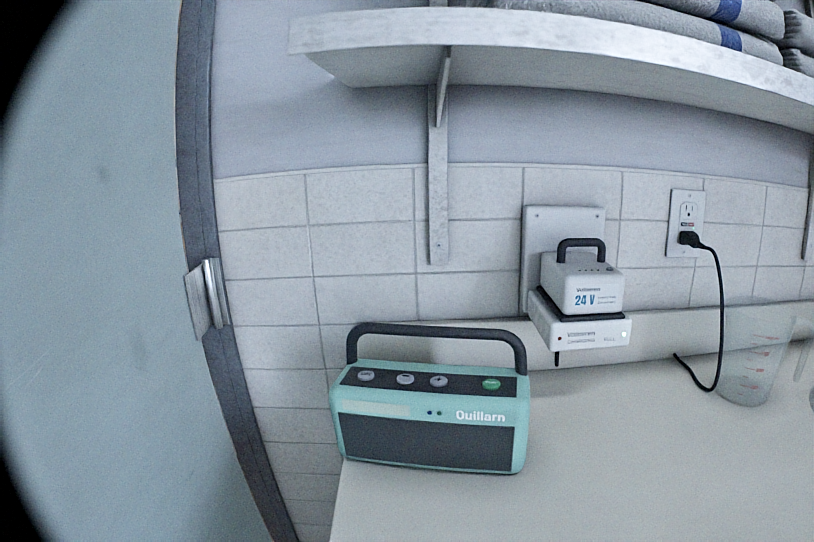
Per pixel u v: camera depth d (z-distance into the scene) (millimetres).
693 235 650
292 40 267
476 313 686
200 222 577
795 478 405
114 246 357
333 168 590
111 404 330
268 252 618
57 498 210
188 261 594
